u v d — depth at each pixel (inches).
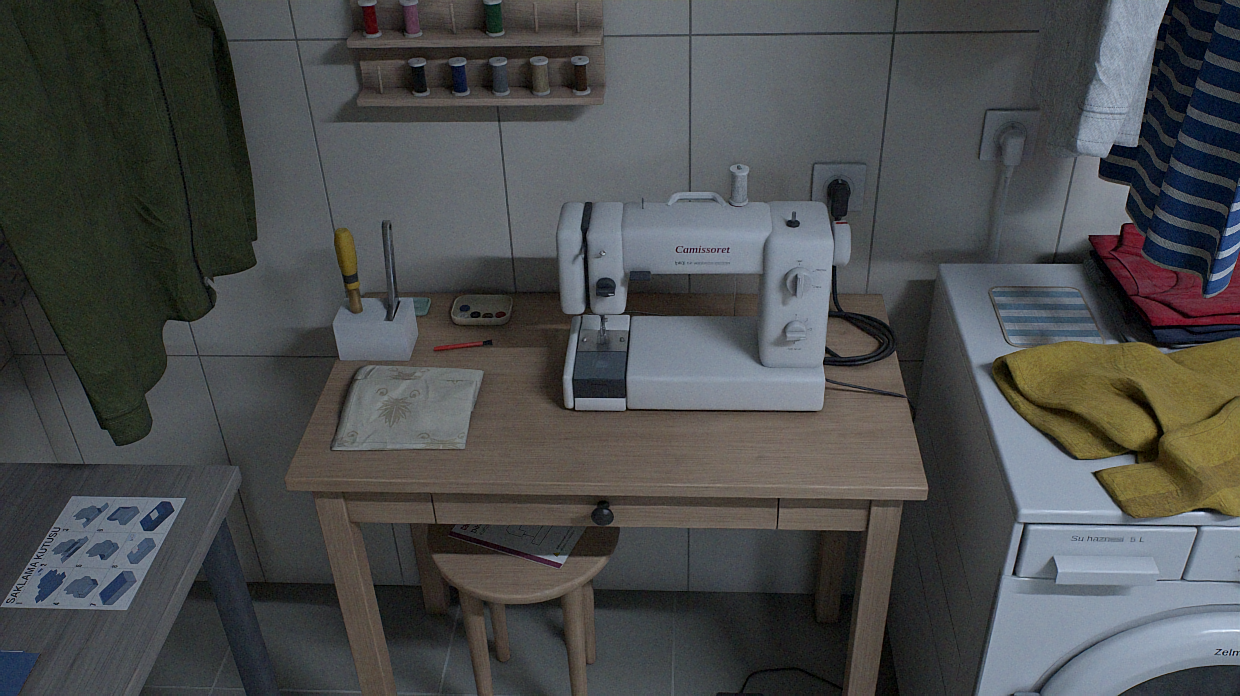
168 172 61.16
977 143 71.80
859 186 73.57
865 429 66.39
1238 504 53.82
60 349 85.41
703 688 88.15
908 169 73.09
